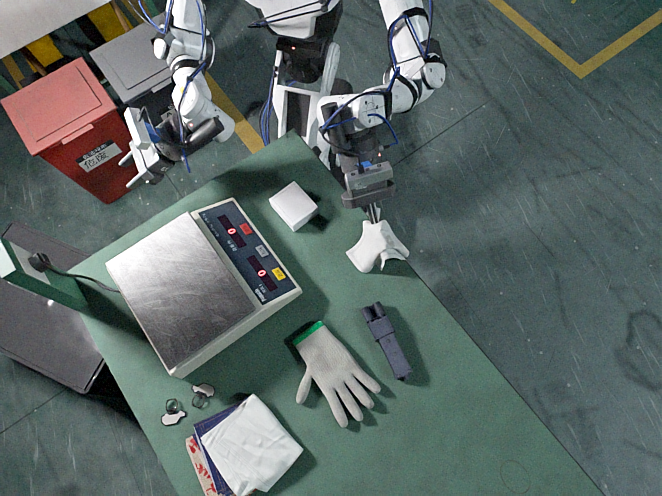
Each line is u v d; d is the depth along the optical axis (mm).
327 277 1138
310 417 1027
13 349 1536
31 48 2427
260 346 1085
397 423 1017
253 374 1063
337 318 1102
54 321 1565
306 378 1035
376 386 1025
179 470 999
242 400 1026
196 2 1080
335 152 954
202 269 1041
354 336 1086
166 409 1034
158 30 1122
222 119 1058
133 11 2607
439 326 1087
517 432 1003
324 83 1403
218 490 968
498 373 1046
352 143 957
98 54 1842
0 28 1723
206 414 1036
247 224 1143
